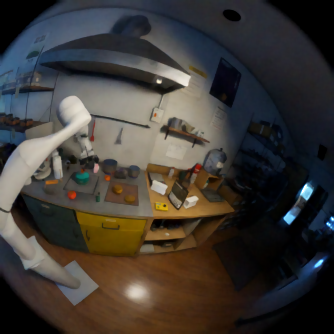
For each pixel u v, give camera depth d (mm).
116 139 976
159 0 245
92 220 609
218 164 1113
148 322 363
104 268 789
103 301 456
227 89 975
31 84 310
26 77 247
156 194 908
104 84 725
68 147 872
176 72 462
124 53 359
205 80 894
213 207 969
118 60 372
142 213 684
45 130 626
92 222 617
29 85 302
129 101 851
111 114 863
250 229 1949
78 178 653
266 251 1338
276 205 2313
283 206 2130
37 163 187
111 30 468
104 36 339
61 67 416
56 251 662
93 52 310
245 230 1897
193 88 917
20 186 144
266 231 1940
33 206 444
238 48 614
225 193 1512
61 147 847
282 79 593
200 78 878
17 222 531
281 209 2169
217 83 927
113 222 654
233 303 532
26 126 426
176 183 848
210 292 739
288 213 2254
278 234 1850
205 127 1141
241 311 372
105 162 899
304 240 646
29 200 417
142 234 817
